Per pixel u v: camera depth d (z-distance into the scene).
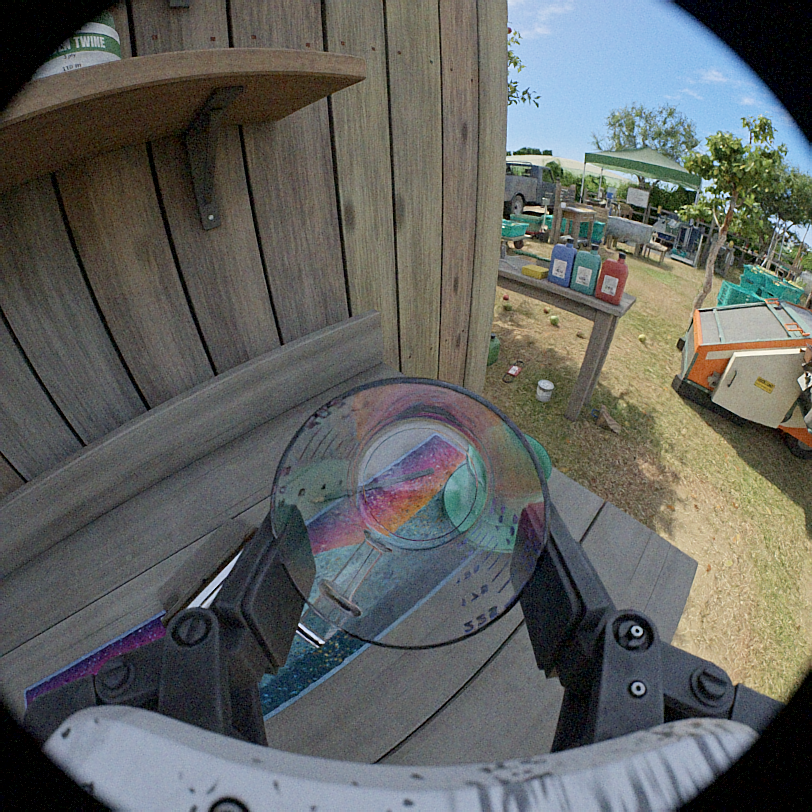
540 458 0.305
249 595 0.058
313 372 0.498
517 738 0.169
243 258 0.403
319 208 0.439
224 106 0.195
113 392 0.352
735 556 0.918
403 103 0.412
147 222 0.291
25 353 0.251
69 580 0.256
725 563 0.917
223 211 0.349
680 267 5.218
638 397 1.833
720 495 1.188
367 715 0.195
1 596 0.209
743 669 0.566
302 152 0.372
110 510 0.345
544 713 0.182
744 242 6.359
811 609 0.583
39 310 0.238
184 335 0.397
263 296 0.453
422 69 0.388
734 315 1.708
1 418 0.237
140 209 0.277
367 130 0.408
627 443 1.533
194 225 0.333
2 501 0.225
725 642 0.673
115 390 0.354
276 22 0.230
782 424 1.228
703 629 0.742
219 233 0.361
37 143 0.105
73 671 0.175
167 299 0.357
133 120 0.157
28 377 0.253
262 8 0.207
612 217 5.288
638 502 1.245
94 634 0.214
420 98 0.423
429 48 0.367
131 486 0.357
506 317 2.755
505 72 0.483
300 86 0.198
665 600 0.234
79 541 0.301
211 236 0.356
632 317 2.835
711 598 0.827
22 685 0.141
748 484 1.184
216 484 0.388
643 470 1.392
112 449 0.320
